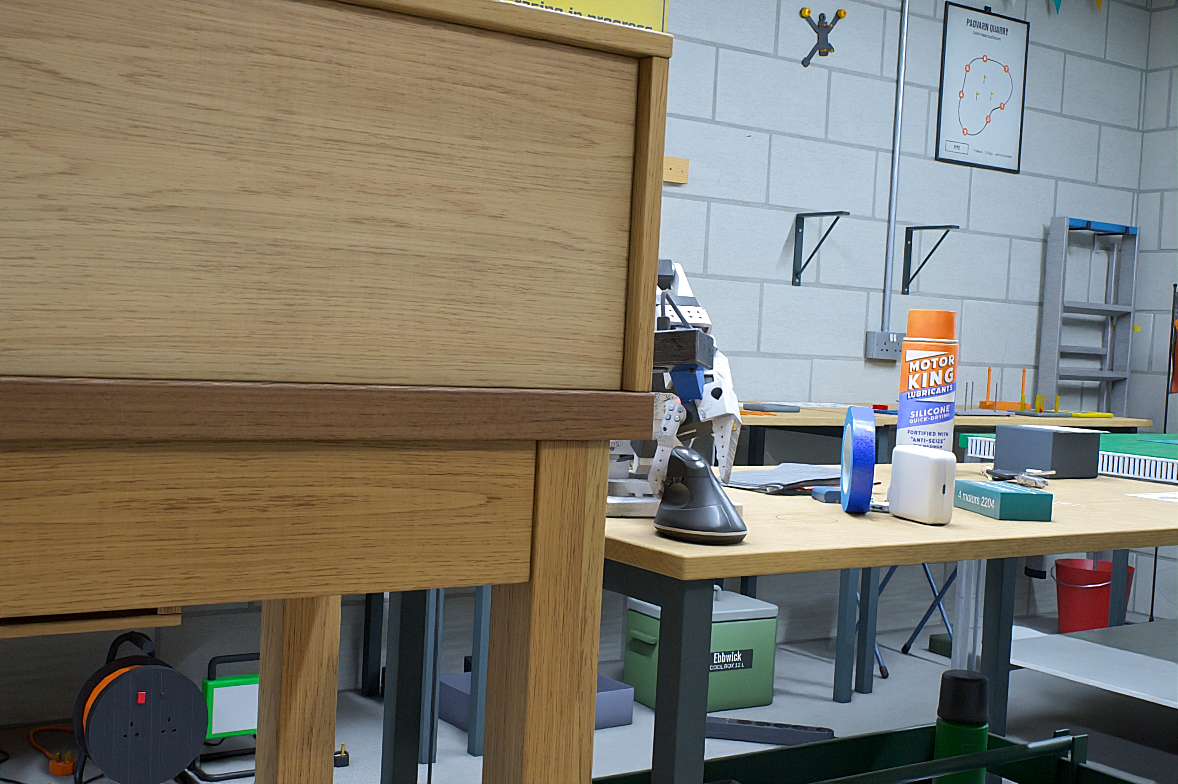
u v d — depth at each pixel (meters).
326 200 1.037
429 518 1.106
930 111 4.657
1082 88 5.088
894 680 4.026
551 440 1.160
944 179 4.715
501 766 1.196
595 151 1.168
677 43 4.057
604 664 4.032
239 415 0.989
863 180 4.505
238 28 0.992
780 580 4.419
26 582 0.939
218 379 1.001
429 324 1.092
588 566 1.189
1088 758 3.349
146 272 0.967
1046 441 2.156
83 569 0.959
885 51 4.522
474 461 1.126
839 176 4.445
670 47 1.179
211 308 0.994
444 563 1.117
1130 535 1.578
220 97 0.988
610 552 1.313
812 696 3.795
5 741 3.041
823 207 4.416
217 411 0.979
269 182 1.012
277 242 1.018
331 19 1.030
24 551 0.937
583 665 1.193
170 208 0.973
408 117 1.070
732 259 4.224
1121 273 5.195
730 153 4.192
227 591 1.018
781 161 4.306
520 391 1.118
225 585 1.016
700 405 1.365
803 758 2.068
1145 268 5.278
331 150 1.037
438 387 1.085
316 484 1.051
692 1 4.076
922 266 4.581
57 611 0.952
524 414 1.120
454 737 3.246
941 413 2.093
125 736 2.703
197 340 0.990
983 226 4.839
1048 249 4.999
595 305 1.178
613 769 3.072
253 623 3.451
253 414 0.994
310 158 1.028
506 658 1.193
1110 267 5.205
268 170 1.011
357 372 1.060
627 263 1.193
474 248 1.110
